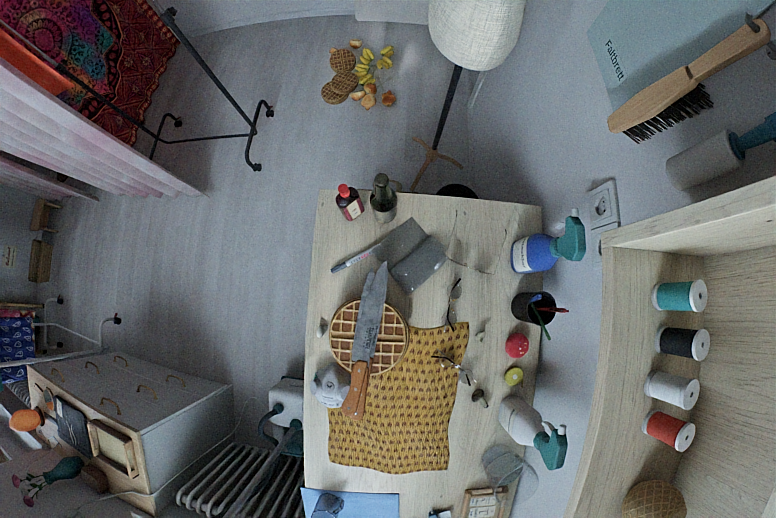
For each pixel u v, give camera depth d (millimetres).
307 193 1526
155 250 1477
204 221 1503
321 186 1531
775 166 127
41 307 1343
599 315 467
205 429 1058
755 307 153
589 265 516
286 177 1539
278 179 1537
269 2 1556
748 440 117
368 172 1543
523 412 539
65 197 1536
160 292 1442
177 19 1508
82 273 1448
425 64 1655
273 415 1047
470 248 700
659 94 240
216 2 1452
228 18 1639
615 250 237
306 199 1521
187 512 687
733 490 106
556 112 638
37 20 482
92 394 734
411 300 682
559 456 387
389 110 1600
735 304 181
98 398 729
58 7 571
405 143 1569
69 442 572
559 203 647
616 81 378
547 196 710
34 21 468
